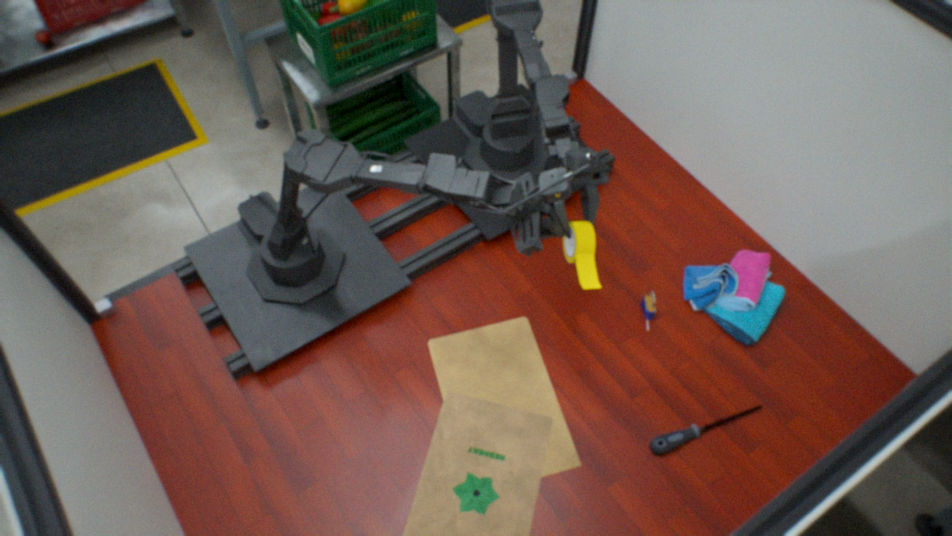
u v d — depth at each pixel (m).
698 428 1.474
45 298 1.334
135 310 1.629
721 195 1.822
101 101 3.093
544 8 3.507
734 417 1.496
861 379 1.562
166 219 2.762
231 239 1.685
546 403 1.518
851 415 1.516
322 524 1.376
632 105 1.950
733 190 1.776
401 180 1.217
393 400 1.518
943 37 1.185
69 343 1.318
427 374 1.552
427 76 3.228
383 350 1.582
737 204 1.788
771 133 1.586
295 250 1.572
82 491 0.924
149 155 2.929
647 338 1.609
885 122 1.343
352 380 1.542
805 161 1.544
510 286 1.680
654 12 1.711
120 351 1.572
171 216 2.770
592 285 1.306
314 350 1.580
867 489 2.230
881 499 2.214
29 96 3.114
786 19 1.416
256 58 3.274
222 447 1.457
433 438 1.472
